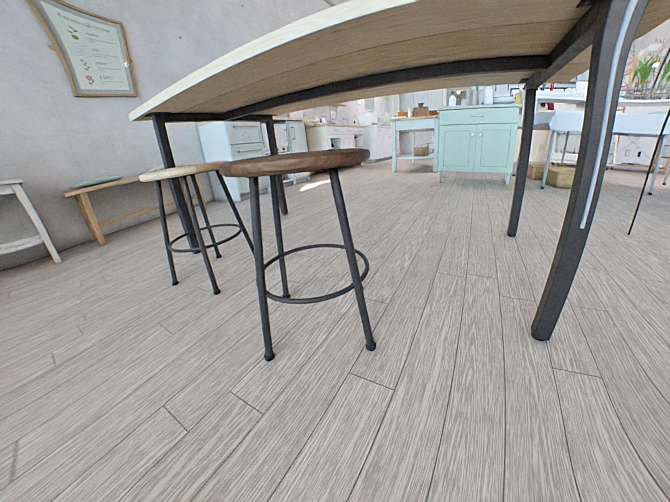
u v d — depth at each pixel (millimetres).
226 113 1159
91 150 1506
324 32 438
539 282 724
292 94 946
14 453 328
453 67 658
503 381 432
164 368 510
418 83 929
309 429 384
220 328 643
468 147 2242
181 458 329
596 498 241
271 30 2847
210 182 2514
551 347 487
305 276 888
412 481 298
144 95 1770
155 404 420
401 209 1641
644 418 310
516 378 433
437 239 1117
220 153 2251
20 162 1168
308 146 3920
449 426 369
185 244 1316
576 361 440
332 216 1601
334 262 977
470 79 860
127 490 279
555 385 401
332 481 307
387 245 1095
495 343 524
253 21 2573
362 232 1276
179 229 1625
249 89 807
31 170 1214
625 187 2017
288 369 508
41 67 1181
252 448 353
